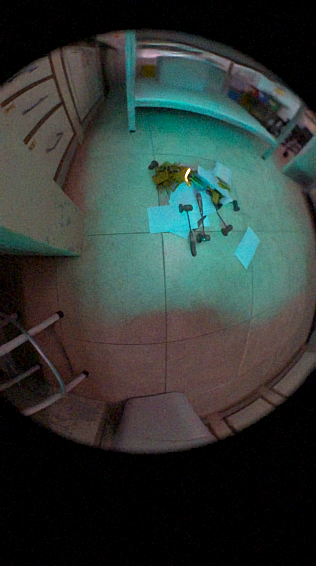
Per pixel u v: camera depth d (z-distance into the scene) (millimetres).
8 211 128
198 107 403
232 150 617
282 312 393
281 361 280
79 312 397
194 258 454
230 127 717
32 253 372
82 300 408
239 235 480
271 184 579
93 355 357
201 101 420
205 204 473
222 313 408
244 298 421
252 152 646
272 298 416
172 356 368
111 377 333
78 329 381
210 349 372
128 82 277
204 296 424
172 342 383
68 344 360
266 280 438
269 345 348
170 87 481
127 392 310
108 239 460
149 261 447
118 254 449
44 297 399
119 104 728
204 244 466
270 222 507
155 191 508
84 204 488
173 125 639
